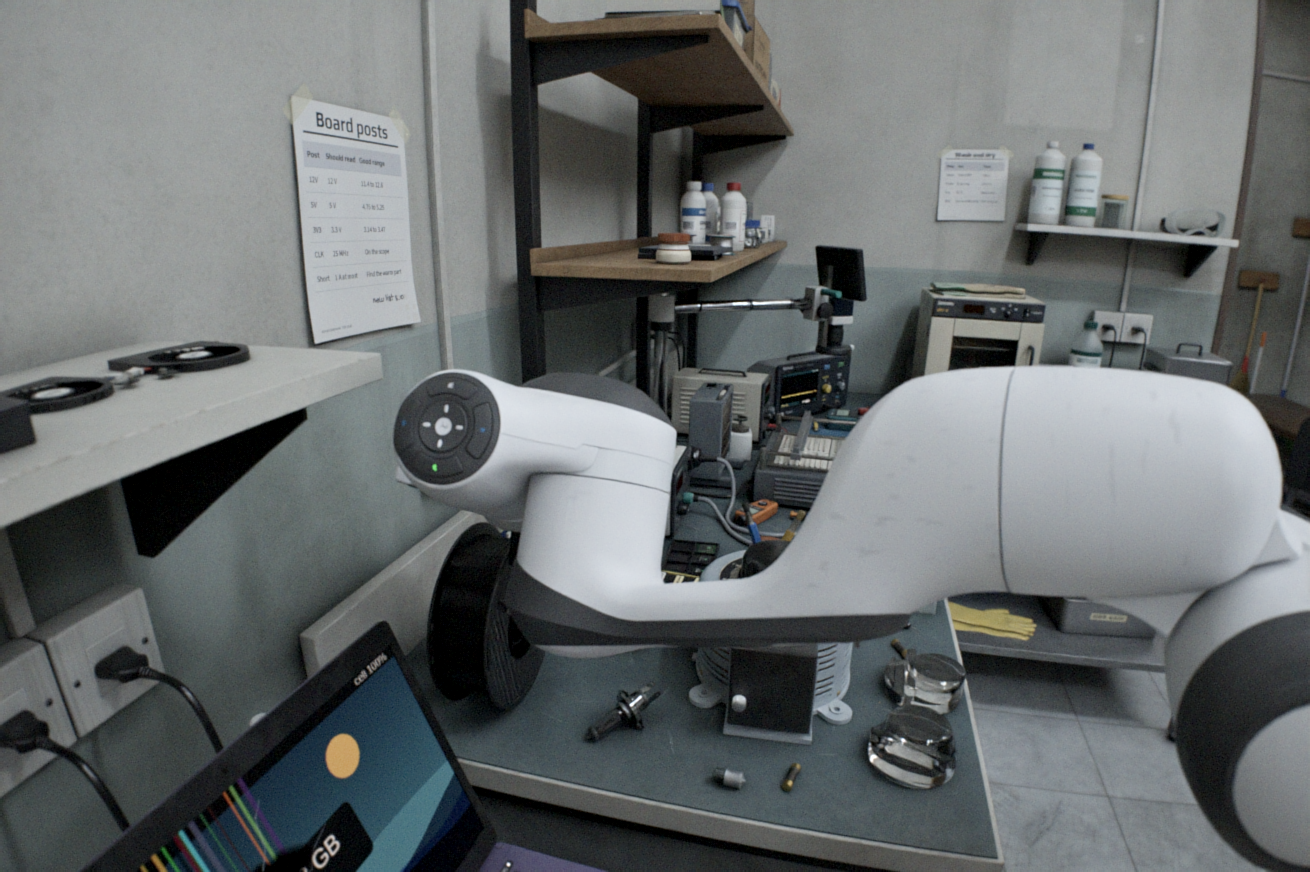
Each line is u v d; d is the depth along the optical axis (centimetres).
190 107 53.6
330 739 45.2
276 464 68.2
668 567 110.7
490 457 40.9
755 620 36.9
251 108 59.9
